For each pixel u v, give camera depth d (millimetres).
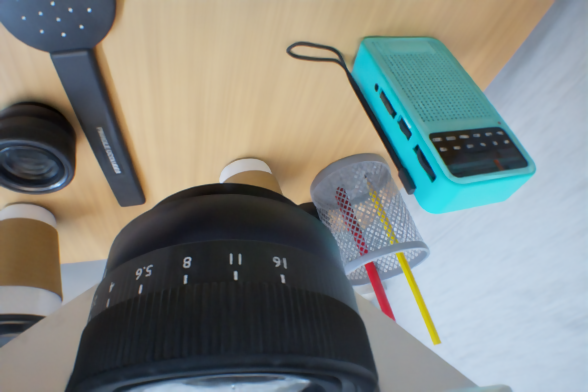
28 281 214
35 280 218
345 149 295
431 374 63
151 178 265
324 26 188
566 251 234
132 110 205
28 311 204
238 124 238
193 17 166
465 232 328
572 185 226
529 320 266
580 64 208
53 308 224
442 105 175
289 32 187
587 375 218
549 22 224
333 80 225
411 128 164
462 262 334
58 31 146
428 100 175
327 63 212
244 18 173
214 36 178
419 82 183
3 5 127
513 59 259
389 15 191
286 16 178
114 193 257
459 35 214
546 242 249
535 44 238
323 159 300
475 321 322
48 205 259
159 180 269
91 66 165
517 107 262
